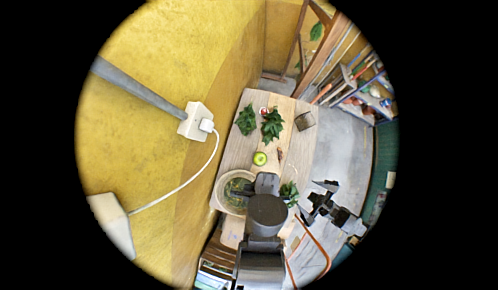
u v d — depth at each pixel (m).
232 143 0.530
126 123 0.082
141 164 0.114
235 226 0.659
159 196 0.157
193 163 0.281
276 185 0.164
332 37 0.150
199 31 0.131
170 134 0.170
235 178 0.471
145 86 0.086
